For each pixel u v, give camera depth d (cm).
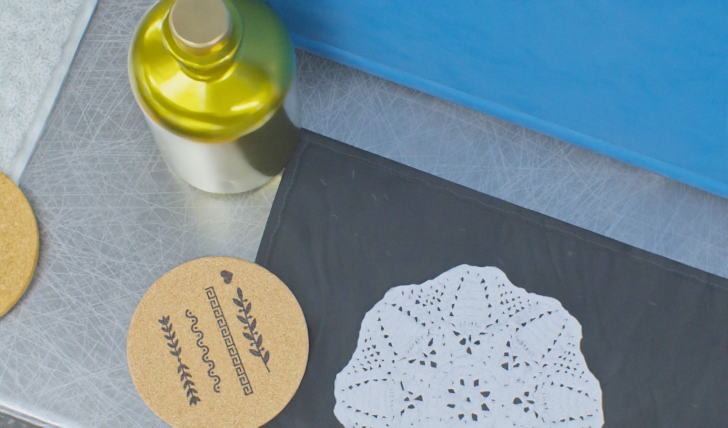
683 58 58.8
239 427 71.9
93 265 74.3
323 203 75.2
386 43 70.2
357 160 75.7
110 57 77.0
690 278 74.4
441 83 73.1
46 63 76.4
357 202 75.2
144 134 76.0
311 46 75.2
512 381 72.9
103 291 74.0
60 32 76.8
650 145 70.7
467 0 61.1
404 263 74.5
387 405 72.6
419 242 74.7
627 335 73.7
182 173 72.8
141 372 72.6
